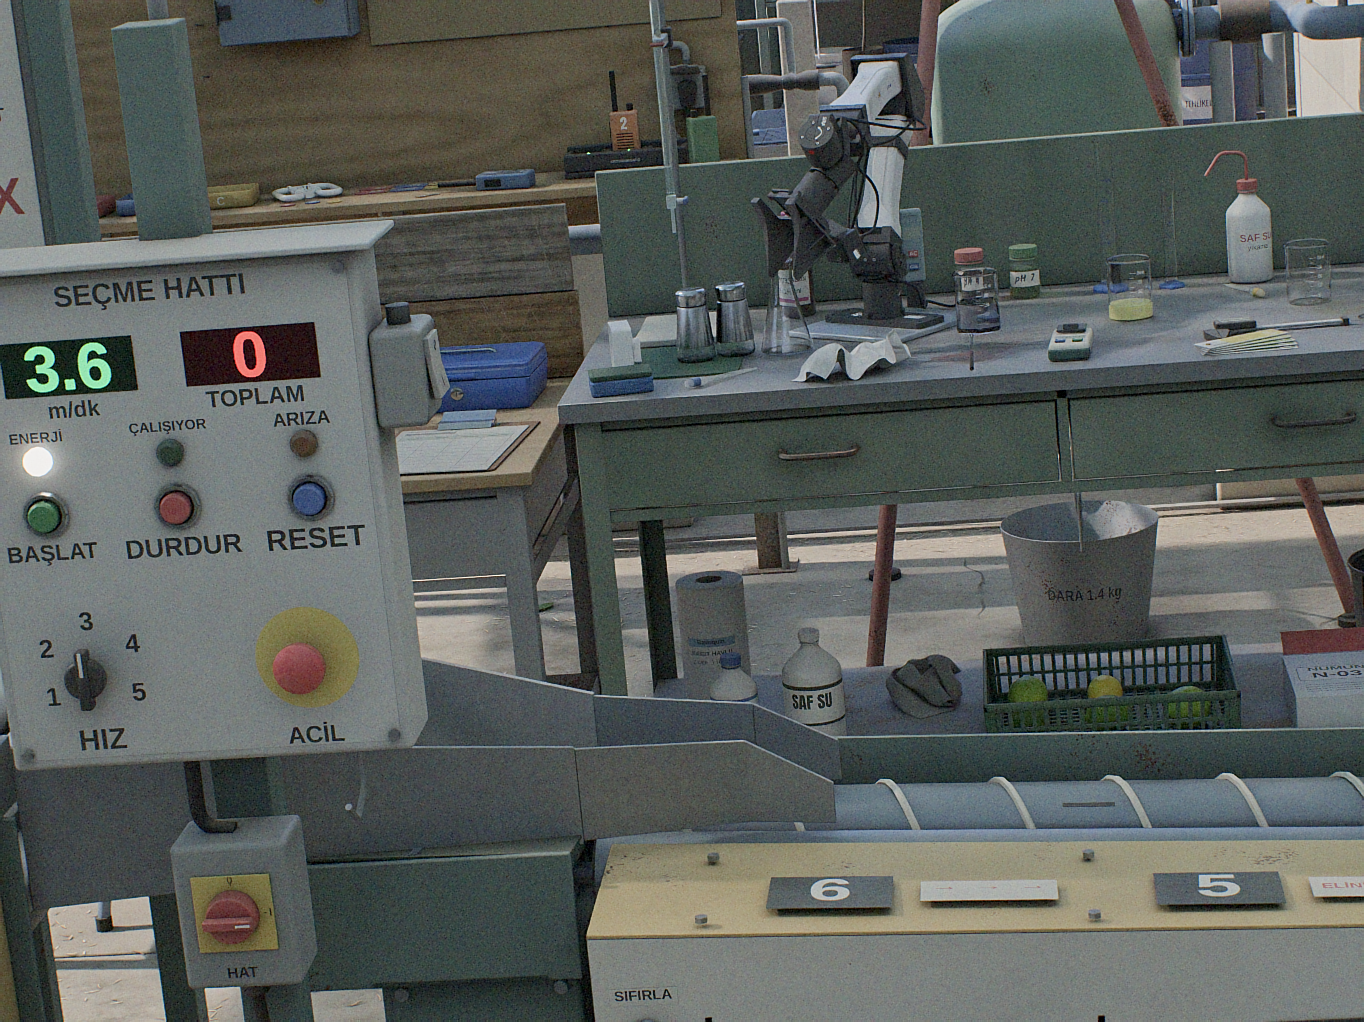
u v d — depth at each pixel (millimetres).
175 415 2473
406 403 2456
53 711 2547
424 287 5275
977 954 2648
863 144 4714
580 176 6441
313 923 2647
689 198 5197
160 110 2489
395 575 2497
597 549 4677
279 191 6574
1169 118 5789
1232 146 5095
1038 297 5088
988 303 4823
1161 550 6653
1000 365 4595
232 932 2566
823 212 5182
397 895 2794
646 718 2983
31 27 3268
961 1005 2661
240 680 2525
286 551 2494
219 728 2538
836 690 4890
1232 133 5090
